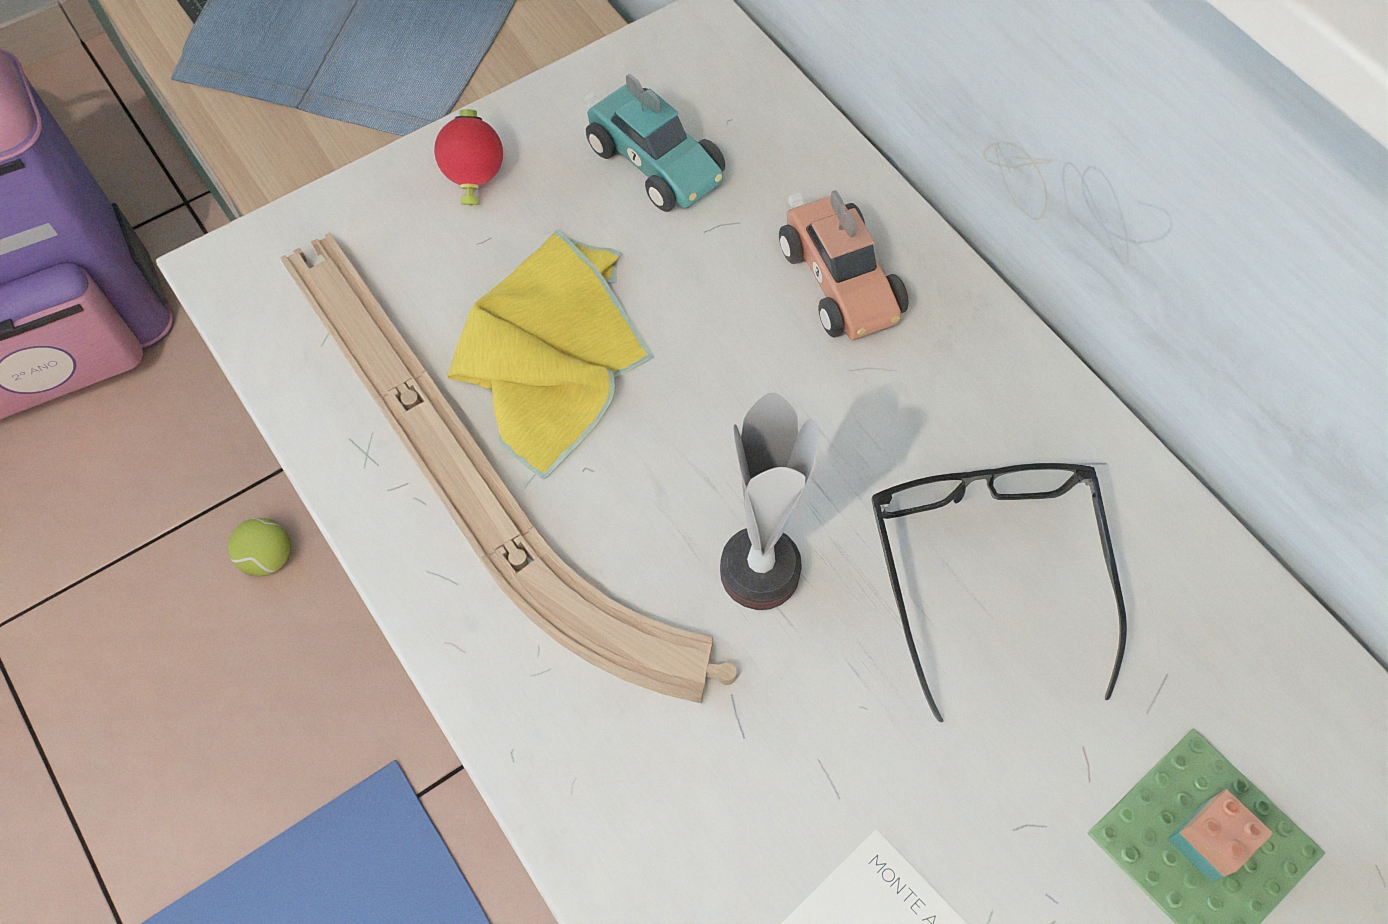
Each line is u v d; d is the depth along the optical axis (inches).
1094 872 28.89
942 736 30.29
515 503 32.57
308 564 56.98
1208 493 33.21
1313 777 29.87
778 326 35.58
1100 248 33.03
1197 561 32.34
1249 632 31.48
